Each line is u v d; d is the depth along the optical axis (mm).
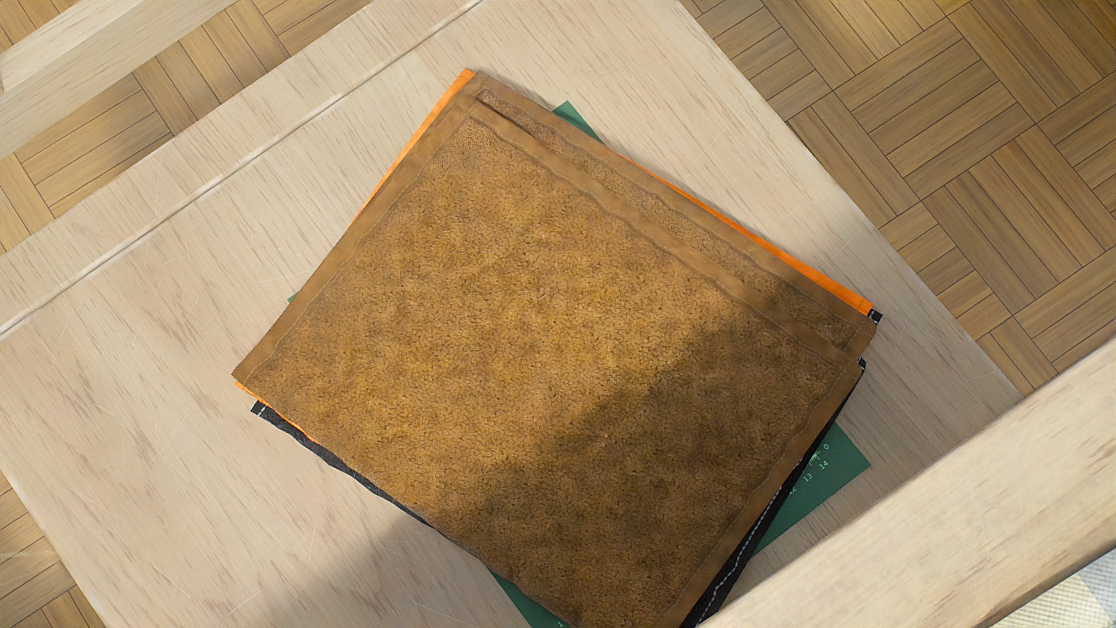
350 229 718
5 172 1235
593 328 698
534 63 761
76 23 637
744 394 688
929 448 705
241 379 697
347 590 696
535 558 672
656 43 762
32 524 1160
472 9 770
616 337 697
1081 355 1170
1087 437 405
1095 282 1185
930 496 402
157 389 723
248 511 707
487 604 693
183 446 716
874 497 700
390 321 702
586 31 764
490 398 691
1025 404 408
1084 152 1212
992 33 1241
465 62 762
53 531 707
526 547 673
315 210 744
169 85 1251
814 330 700
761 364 692
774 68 1239
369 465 685
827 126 1224
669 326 698
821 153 1219
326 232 741
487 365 695
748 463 680
